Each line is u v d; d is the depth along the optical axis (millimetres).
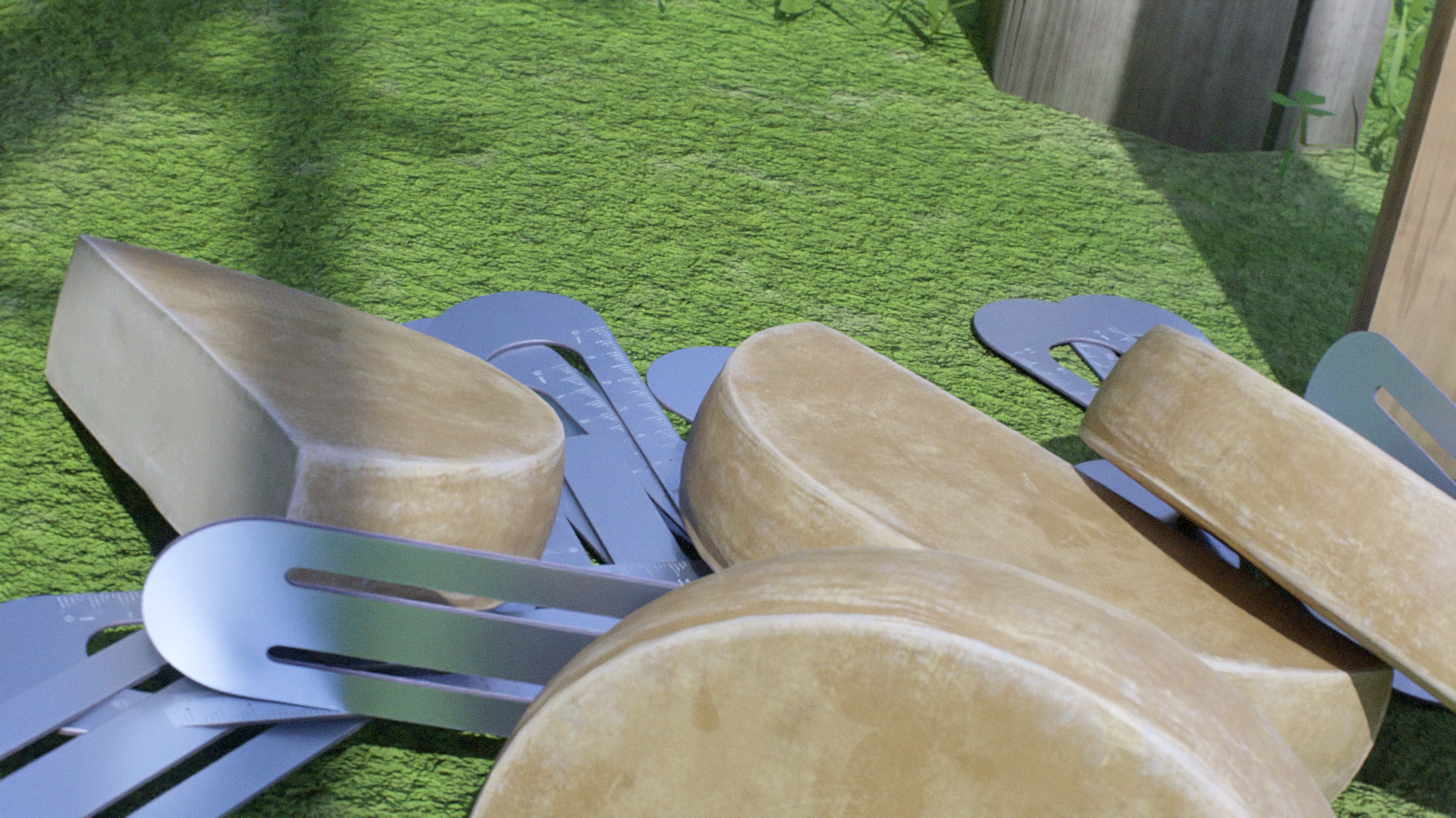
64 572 478
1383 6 772
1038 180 716
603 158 680
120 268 500
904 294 639
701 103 724
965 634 375
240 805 403
